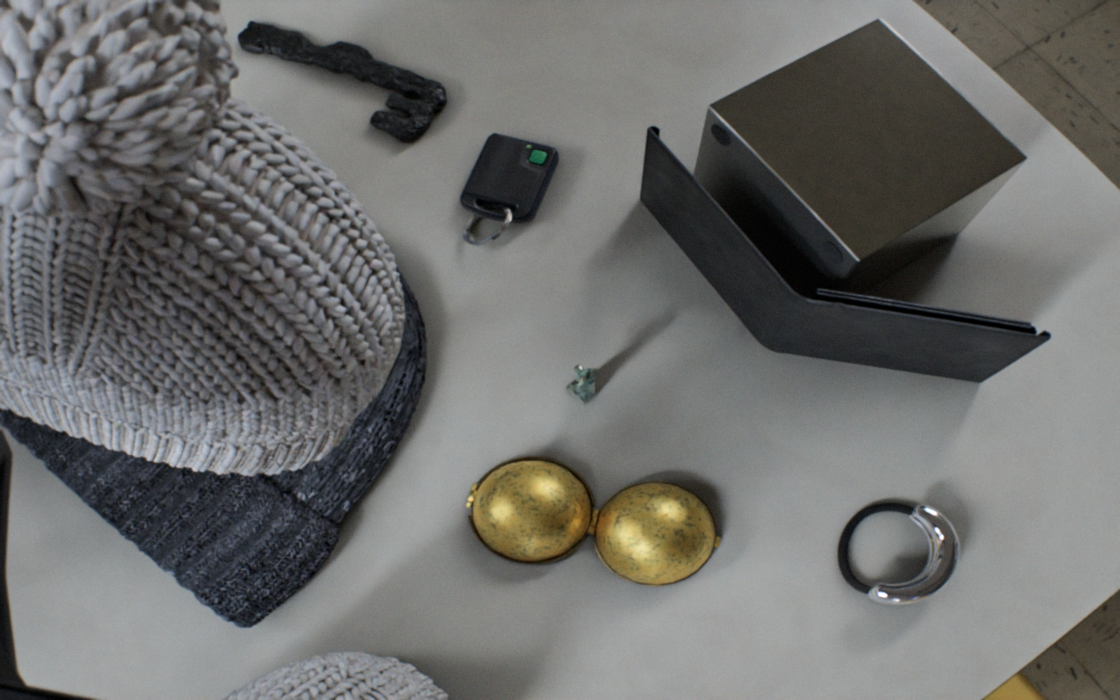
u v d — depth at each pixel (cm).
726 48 57.8
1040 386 51.8
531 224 54.7
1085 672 116.5
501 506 48.1
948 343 46.3
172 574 47.2
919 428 51.2
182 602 49.1
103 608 49.0
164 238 25.9
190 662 48.2
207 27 23.3
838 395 51.8
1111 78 140.9
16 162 22.8
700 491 50.5
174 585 49.3
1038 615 48.3
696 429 51.4
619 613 48.8
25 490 50.8
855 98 45.6
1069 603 48.4
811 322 46.7
